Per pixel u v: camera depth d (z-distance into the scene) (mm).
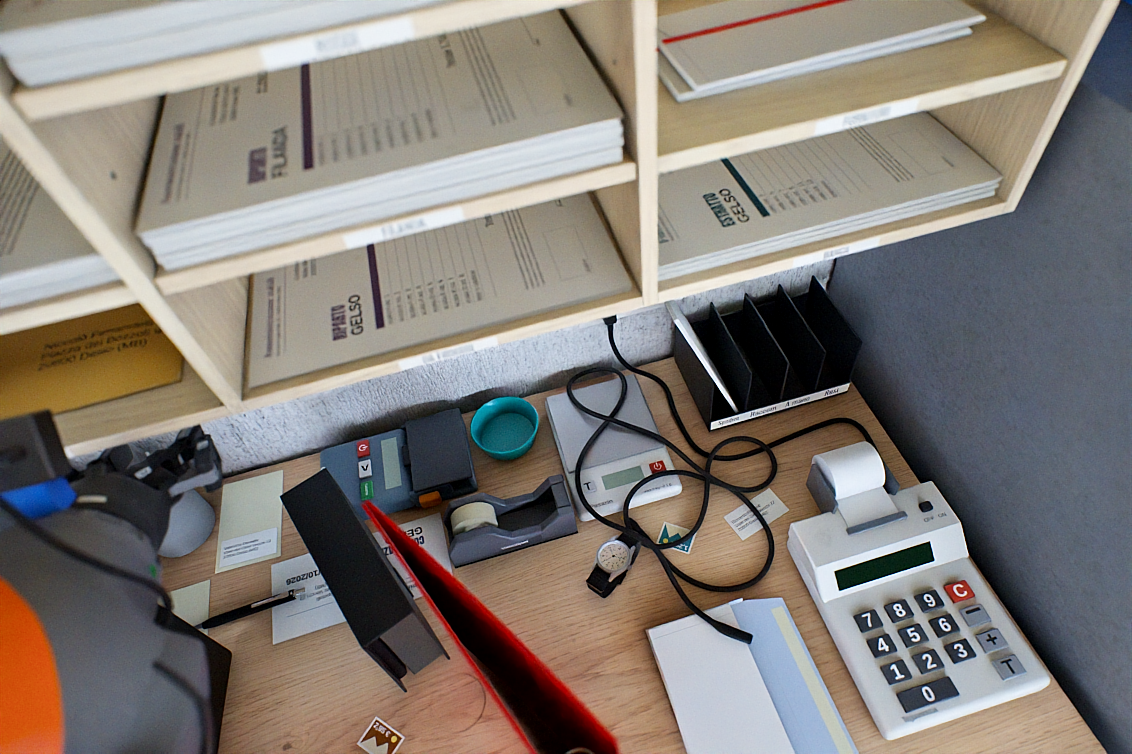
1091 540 608
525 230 588
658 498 823
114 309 559
